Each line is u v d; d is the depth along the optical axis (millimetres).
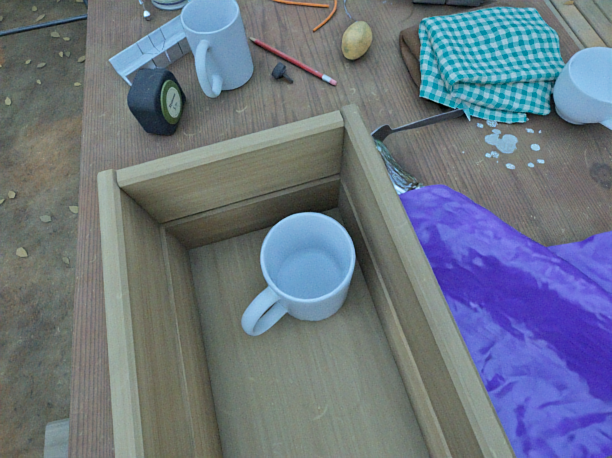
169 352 262
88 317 402
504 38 478
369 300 360
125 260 235
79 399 369
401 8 571
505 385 350
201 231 358
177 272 332
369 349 342
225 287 374
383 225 242
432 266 372
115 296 222
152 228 300
